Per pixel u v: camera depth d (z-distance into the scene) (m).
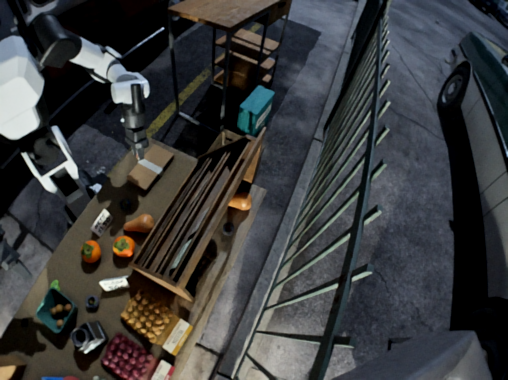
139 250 0.792
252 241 1.704
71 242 0.798
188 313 0.754
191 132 2.130
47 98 1.683
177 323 0.724
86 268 0.763
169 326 0.717
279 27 3.481
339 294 0.432
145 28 2.446
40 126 0.684
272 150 2.152
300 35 3.435
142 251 0.807
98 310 0.699
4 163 1.382
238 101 2.422
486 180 1.695
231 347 1.218
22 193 1.572
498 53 2.019
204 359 1.261
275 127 2.304
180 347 0.686
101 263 0.784
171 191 0.979
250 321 1.310
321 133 2.172
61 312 0.641
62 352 0.598
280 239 1.604
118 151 1.920
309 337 0.476
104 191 0.930
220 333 1.358
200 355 1.270
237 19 1.399
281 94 2.578
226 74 1.612
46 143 0.770
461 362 0.810
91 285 0.737
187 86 2.446
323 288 0.549
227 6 1.500
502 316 1.056
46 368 0.557
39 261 1.355
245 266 1.605
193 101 2.338
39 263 1.348
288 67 2.886
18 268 0.496
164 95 2.334
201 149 2.050
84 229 0.834
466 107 2.336
